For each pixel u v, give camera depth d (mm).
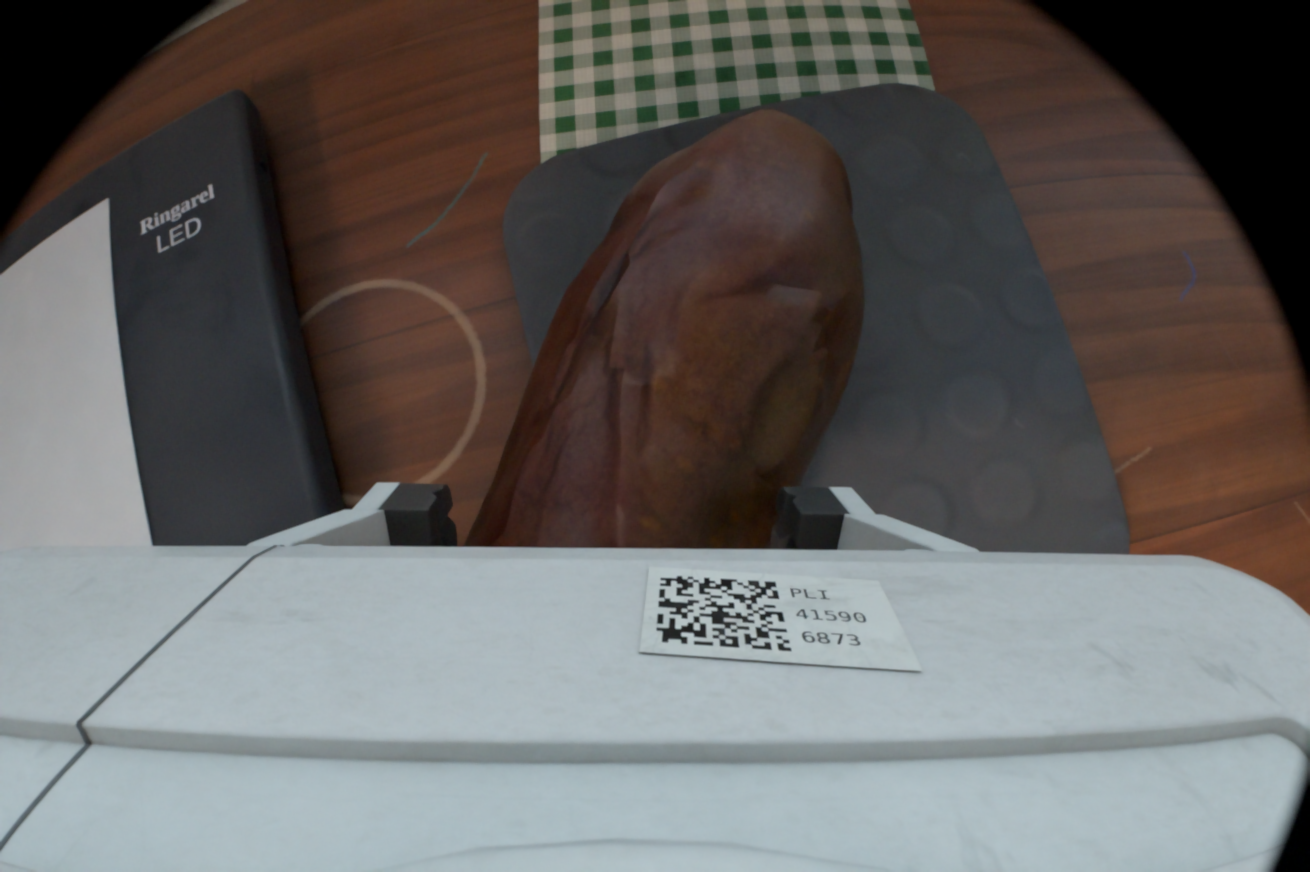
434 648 62
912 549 100
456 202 185
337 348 185
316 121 192
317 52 195
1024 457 162
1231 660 61
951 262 167
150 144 176
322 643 62
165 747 51
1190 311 164
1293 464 157
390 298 185
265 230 173
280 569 75
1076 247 168
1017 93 173
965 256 167
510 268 178
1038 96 172
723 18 182
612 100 183
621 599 70
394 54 192
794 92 178
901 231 169
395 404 182
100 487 168
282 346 168
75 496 169
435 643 62
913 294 167
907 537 104
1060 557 82
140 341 171
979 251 166
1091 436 160
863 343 167
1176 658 61
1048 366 163
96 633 62
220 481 166
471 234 184
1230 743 53
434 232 185
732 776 51
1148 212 167
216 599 69
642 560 78
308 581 72
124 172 176
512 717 53
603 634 64
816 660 61
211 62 200
